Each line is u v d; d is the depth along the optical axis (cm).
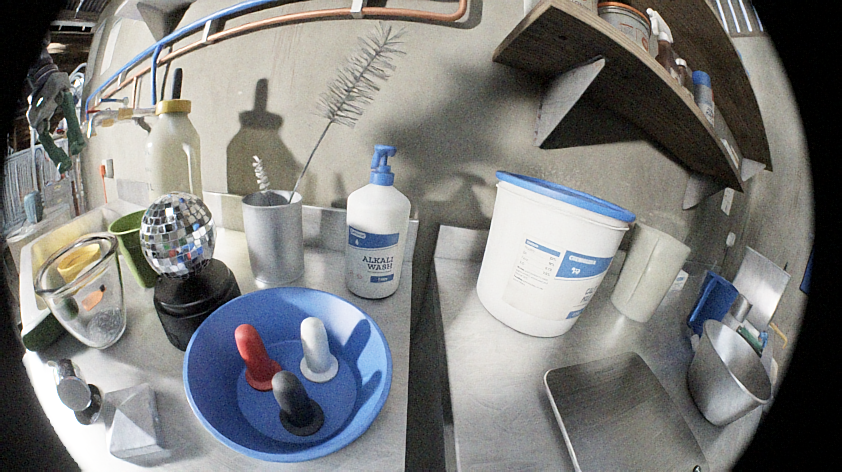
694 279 44.8
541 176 40.6
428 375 29.3
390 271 32.7
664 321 25.4
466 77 35.2
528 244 24.4
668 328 23.1
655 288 38.9
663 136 29.3
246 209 27.8
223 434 7.1
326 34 32.6
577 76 24.1
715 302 15.1
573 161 39.0
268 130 39.3
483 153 39.9
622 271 46.0
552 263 22.6
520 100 35.9
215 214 44.6
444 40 32.9
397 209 29.6
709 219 39.4
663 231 42.9
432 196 43.0
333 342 22.9
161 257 13.2
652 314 28.3
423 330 42.1
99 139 35.7
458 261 45.1
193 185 43.6
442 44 33.2
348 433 10.4
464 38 32.5
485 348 24.1
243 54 33.0
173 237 14.0
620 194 40.5
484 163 40.5
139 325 14.3
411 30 32.4
